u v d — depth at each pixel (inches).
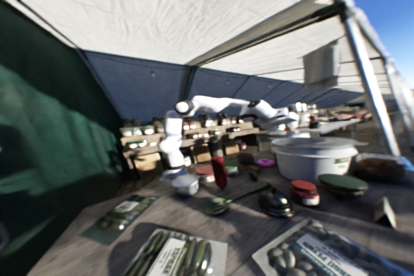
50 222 23.21
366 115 225.68
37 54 34.88
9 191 18.86
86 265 10.31
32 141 25.37
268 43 55.24
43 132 29.47
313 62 42.70
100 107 77.10
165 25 39.99
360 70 29.20
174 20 37.17
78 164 37.22
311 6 31.44
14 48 28.90
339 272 7.25
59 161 31.14
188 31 44.01
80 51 69.51
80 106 49.73
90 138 49.65
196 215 14.63
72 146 36.88
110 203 19.80
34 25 36.85
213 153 100.94
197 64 93.66
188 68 104.67
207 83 130.83
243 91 169.74
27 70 30.90
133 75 94.67
